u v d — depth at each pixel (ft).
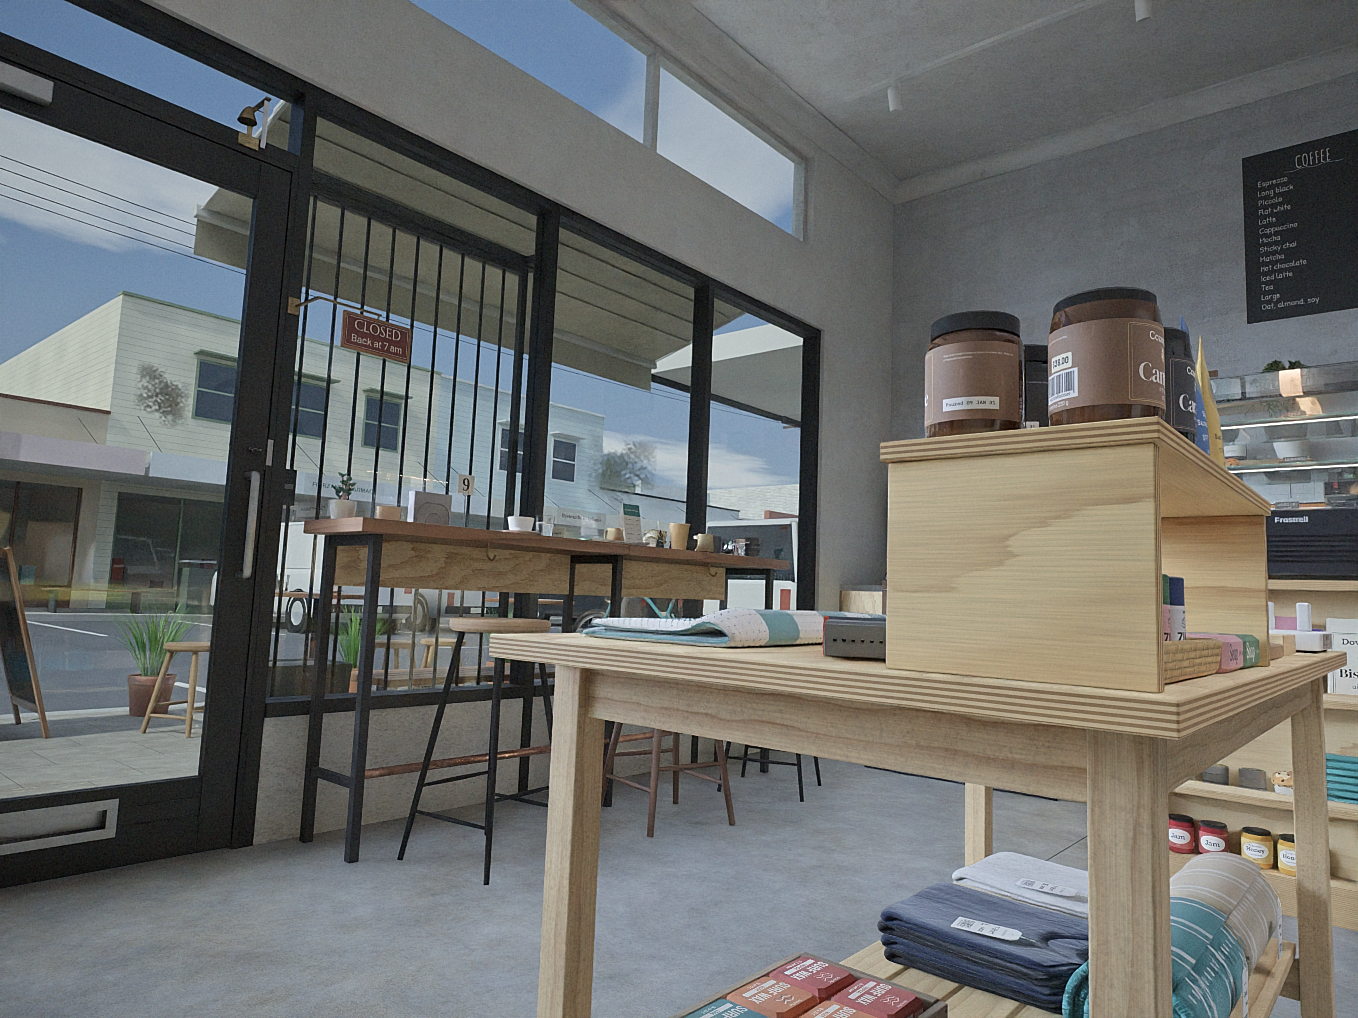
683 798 11.218
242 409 8.592
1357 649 7.612
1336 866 7.780
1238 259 14.878
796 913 7.239
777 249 15.777
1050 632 1.873
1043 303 16.979
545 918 3.032
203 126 8.414
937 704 1.959
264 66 8.888
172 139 8.205
